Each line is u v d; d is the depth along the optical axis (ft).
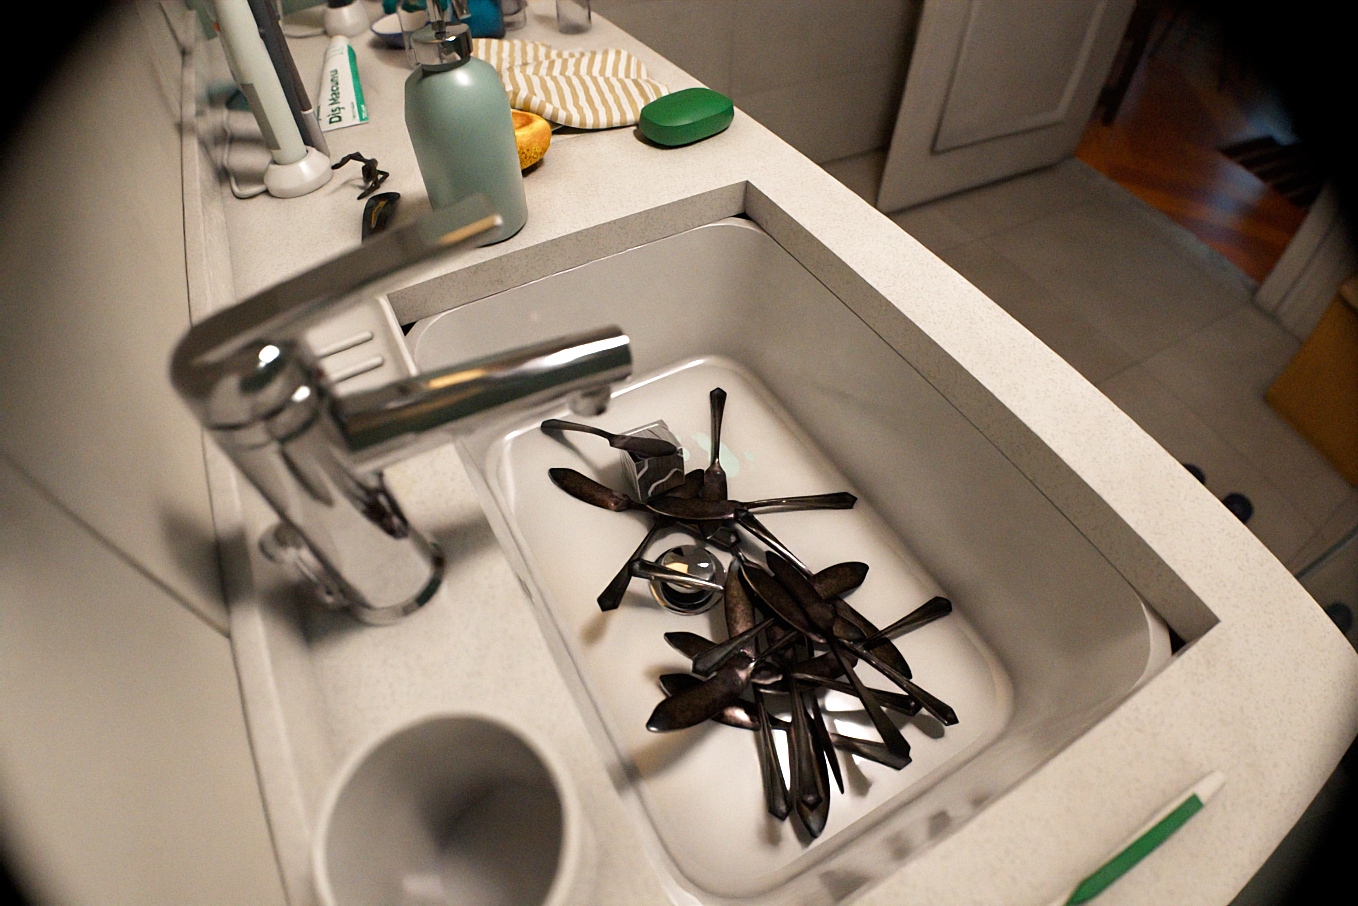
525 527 1.743
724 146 1.818
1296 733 0.864
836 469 1.821
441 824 0.788
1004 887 0.783
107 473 0.674
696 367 2.073
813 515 1.750
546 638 1.175
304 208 1.696
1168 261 6.121
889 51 6.282
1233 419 4.911
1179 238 6.370
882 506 1.708
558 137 1.862
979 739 1.407
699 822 1.329
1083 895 0.740
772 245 1.736
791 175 1.725
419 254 0.632
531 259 1.587
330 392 0.711
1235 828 0.797
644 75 2.074
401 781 0.660
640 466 1.669
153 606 0.665
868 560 1.670
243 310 0.619
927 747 1.403
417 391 0.784
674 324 1.958
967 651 1.526
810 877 1.152
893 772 1.376
